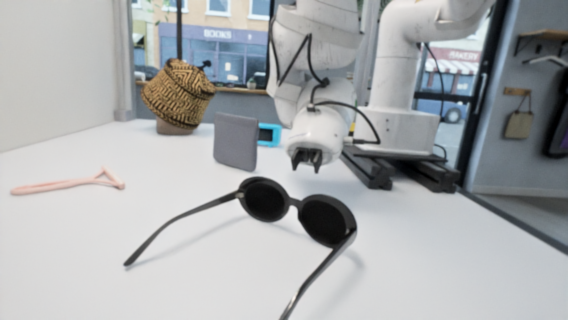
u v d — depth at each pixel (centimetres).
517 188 342.1
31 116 60.7
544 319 23.2
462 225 38.8
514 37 299.2
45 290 22.2
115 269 25.1
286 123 47.4
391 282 26.2
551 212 299.2
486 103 325.0
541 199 336.5
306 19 38.0
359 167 56.5
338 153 37.3
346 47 39.2
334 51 39.4
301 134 37.7
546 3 292.5
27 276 23.5
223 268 26.3
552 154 323.5
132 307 21.2
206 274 25.3
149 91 76.7
